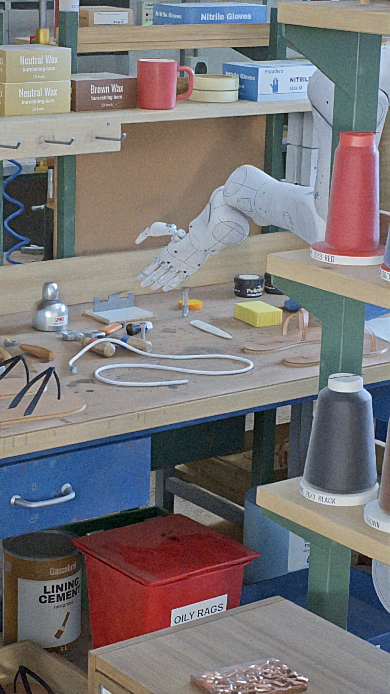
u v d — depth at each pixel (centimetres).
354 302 155.3
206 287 372.0
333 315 154.0
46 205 400.5
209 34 368.6
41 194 624.2
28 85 317.9
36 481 275.8
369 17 132.6
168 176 370.6
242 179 304.4
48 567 339.3
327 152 264.1
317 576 163.0
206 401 290.3
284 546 378.5
